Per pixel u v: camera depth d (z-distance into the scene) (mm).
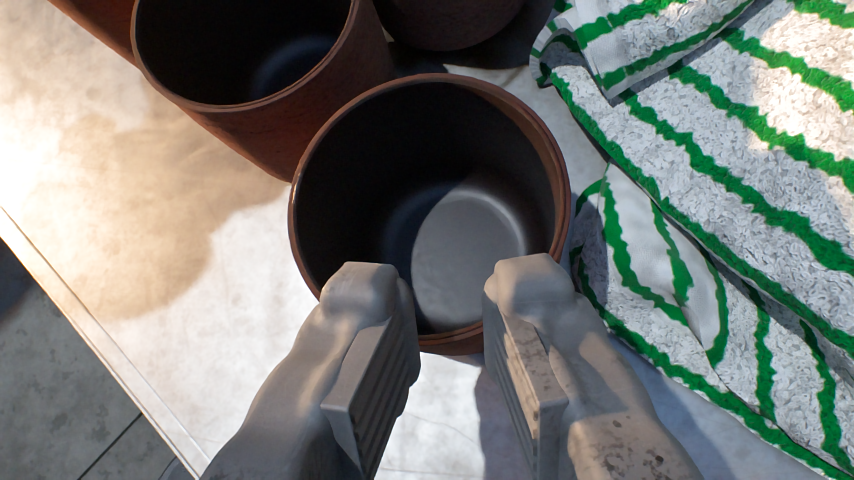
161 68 202
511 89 254
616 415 98
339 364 111
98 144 284
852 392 172
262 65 263
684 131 197
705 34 194
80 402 1198
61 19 310
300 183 169
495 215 227
